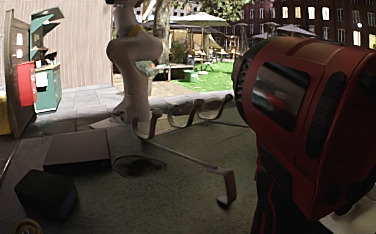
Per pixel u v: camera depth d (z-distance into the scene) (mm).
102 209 241
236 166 360
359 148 51
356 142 52
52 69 3158
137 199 271
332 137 57
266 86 101
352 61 57
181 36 17461
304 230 109
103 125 898
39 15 2663
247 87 123
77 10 4448
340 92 56
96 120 3108
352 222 171
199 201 273
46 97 3210
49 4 3957
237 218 237
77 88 5117
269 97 98
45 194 203
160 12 6220
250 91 119
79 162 313
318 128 63
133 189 292
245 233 210
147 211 249
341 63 61
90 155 338
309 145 68
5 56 1846
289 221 108
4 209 175
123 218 231
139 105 867
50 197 200
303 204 81
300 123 75
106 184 296
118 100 4261
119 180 311
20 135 2264
